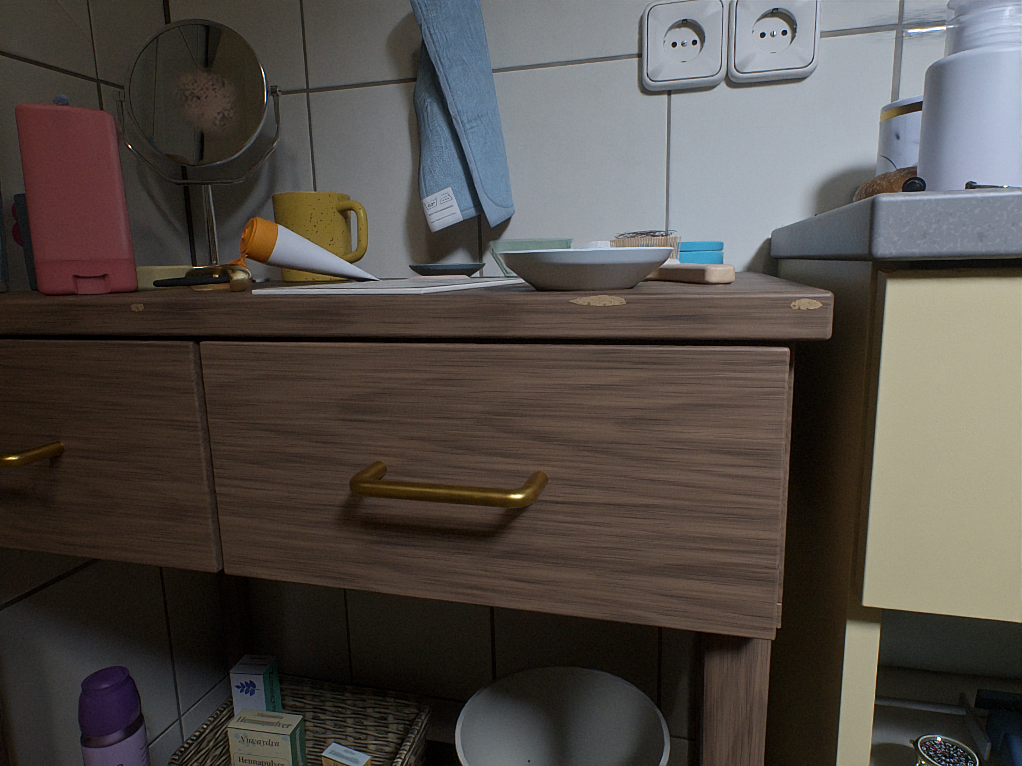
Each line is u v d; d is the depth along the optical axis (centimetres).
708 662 35.5
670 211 67.3
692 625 32.7
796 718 47.6
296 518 37.9
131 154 73.9
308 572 38.4
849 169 62.3
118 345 39.2
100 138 45.7
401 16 71.0
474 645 82.6
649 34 63.6
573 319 31.4
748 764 35.7
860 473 32.0
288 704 83.2
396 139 73.6
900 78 59.9
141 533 41.3
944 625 59.4
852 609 33.2
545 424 32.9
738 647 34.6
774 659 60.2
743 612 31.9
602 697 63.7
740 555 31.5
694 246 58.3
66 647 67.6
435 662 84.6
